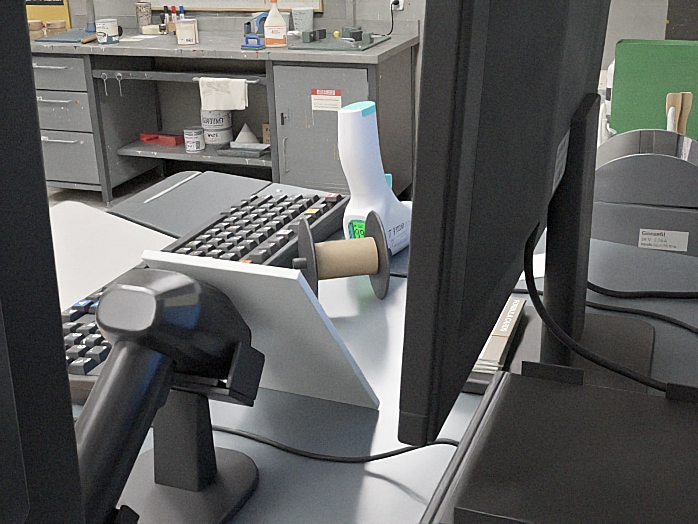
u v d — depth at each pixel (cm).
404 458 57.9
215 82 439.3
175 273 49.5
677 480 48.5
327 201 99.5
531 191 50.2
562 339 59.7
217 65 513.0
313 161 441.9
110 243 97.1
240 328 52.5
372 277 82.2
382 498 54.1
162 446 53.9
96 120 479.2
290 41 456.0
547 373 58.7
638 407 55.5
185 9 504.4
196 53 440.6
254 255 83.8
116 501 45.5
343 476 56.3
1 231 26.9
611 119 234.9
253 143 486.9
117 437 45.4
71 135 488.3
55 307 29.9
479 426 54.6
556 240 61.2
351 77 419.5
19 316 28.3
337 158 436.8
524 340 69.9
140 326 46.7
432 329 42.8
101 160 487.3
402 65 451.6
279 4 484.0
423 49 38.2
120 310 47.4
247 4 490.5
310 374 61.2
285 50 428.8
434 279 41.8
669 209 96.9
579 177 59.4
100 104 480.1
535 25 44.9
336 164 438.1
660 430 53.0
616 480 48.7
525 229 50.8
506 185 46.8
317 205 96.8
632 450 51.2
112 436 45.2
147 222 102.6
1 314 27.4
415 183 40.5
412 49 463.0
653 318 75.7
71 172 497.2
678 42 228.9
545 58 47.1
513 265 60.3
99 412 45.5
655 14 422.3
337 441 59.9
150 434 61.4
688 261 87.1
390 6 465.2
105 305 47.8
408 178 481.7
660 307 77.7
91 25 502.7
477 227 45.0
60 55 473.0
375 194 85.8
